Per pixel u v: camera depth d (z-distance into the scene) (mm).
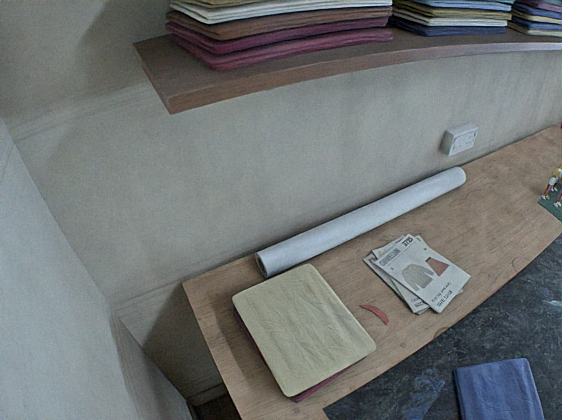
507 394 598
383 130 932
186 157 700
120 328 847
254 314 739
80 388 425
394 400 640
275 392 672
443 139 1094
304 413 636
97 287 784
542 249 908
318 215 1024
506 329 730
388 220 994
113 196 669
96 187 638
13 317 324
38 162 546
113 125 582
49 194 592
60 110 515
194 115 651
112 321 795
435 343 727
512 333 720
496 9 494
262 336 698
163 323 991
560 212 1023
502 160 1259
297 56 384
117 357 697
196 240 854
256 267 918
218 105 662
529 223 992
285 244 882
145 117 605
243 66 364
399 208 991
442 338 734
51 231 583
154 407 802
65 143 554
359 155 948
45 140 530
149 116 607
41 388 316
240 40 343
